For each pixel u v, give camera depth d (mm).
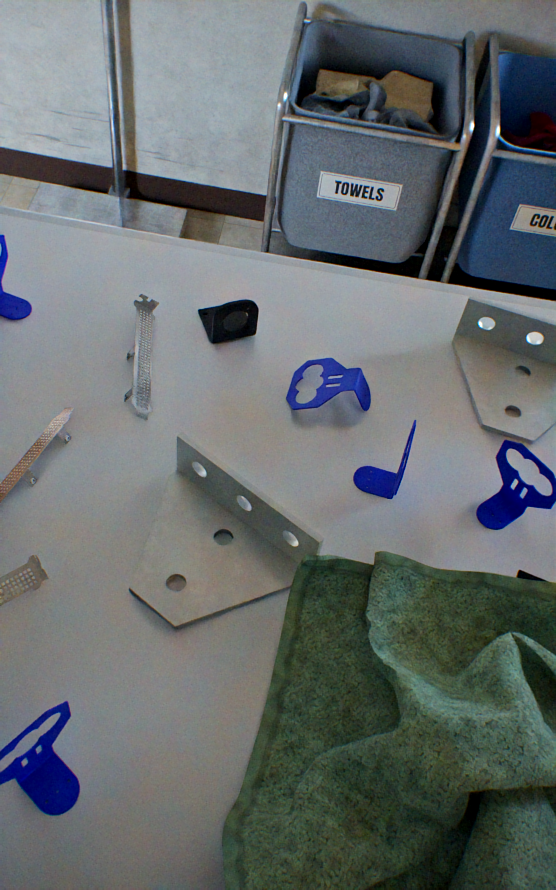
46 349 704
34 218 801
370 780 478
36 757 500
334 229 2230
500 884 442
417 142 1988
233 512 622
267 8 2293
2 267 720
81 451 648
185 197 2788
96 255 777
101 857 486
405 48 2262
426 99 2257
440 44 2243
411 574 595
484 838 456
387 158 2052
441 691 514
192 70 2453
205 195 2771
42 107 2611
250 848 453
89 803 502
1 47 2483
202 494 629
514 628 578
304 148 2060
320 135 2030
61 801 500
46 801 500
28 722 525
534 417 709
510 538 641
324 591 588
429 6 2236
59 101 2587
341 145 2042
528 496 638
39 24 2414
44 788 503
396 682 502
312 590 587
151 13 2345
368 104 2155
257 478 650
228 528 614
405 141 1990
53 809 497
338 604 588
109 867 484
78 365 698
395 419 699
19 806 498
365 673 561
